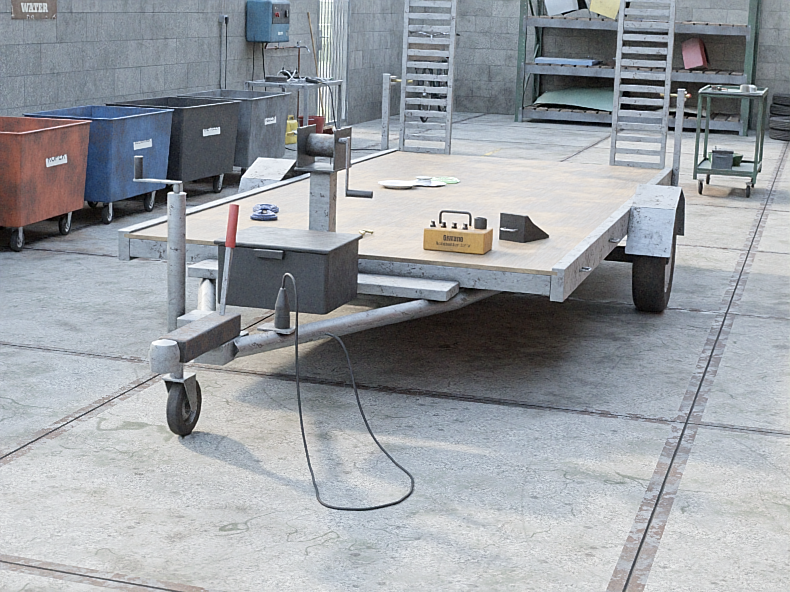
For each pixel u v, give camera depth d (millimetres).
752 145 15928
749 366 5922
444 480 4380
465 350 6030
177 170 9834
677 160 8352
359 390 5356
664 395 5431
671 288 7530
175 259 4538
